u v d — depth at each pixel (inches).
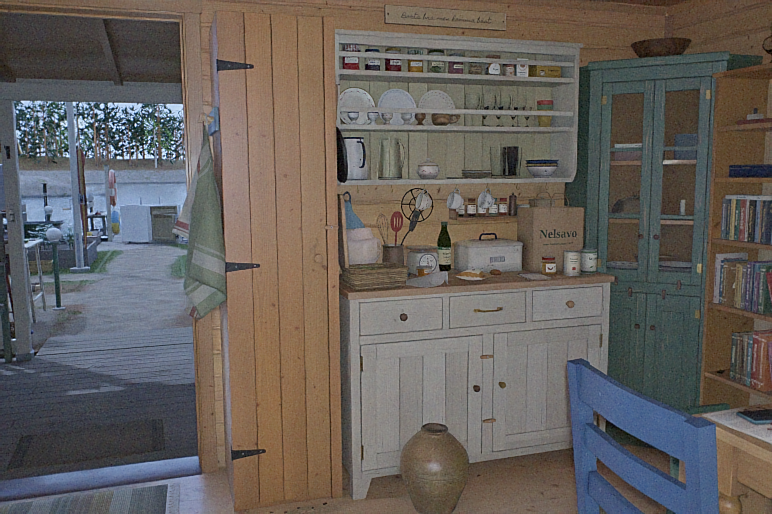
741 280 113.78
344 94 120.50
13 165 188.98
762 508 71.77
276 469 107.29
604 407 52.22
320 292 106.15
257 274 102.79
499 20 128.45
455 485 102.62
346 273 109.67
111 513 106.37
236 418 104.36
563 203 137.95
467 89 128.07
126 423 144.64
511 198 131.12
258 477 106.56
